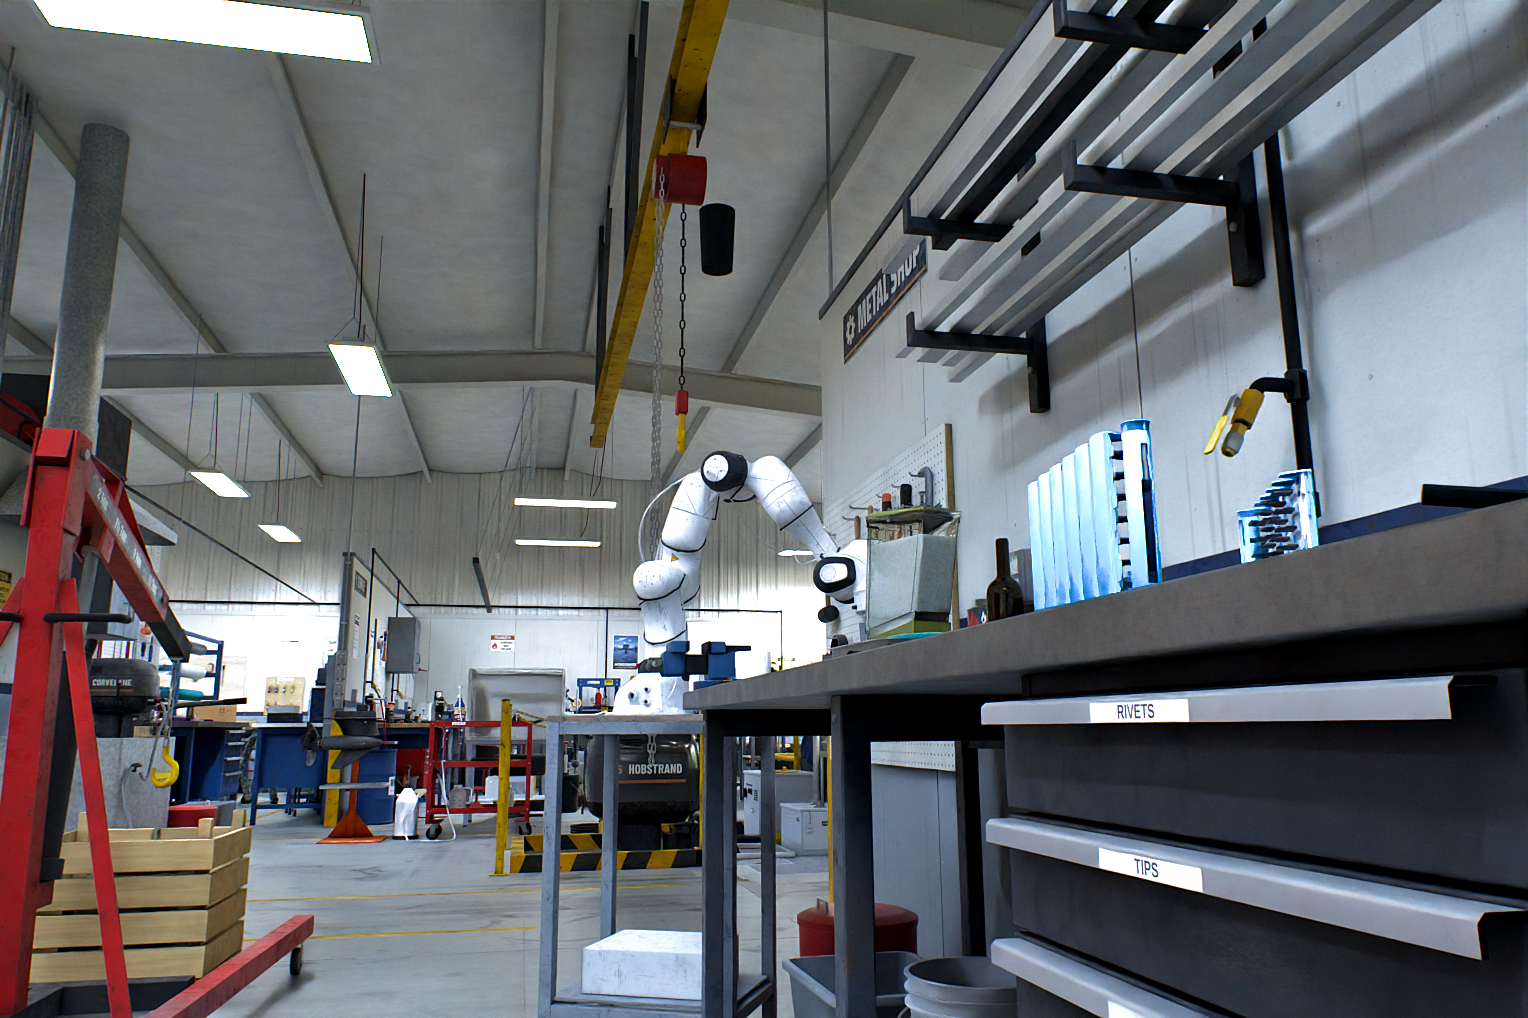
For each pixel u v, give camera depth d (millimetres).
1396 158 1443
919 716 1442
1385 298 1453
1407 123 1426
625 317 5949
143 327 10016
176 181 7528
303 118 7042
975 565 2753
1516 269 1259
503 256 9233
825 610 3816
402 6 5931
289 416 13203
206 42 4125
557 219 8684
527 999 3462
